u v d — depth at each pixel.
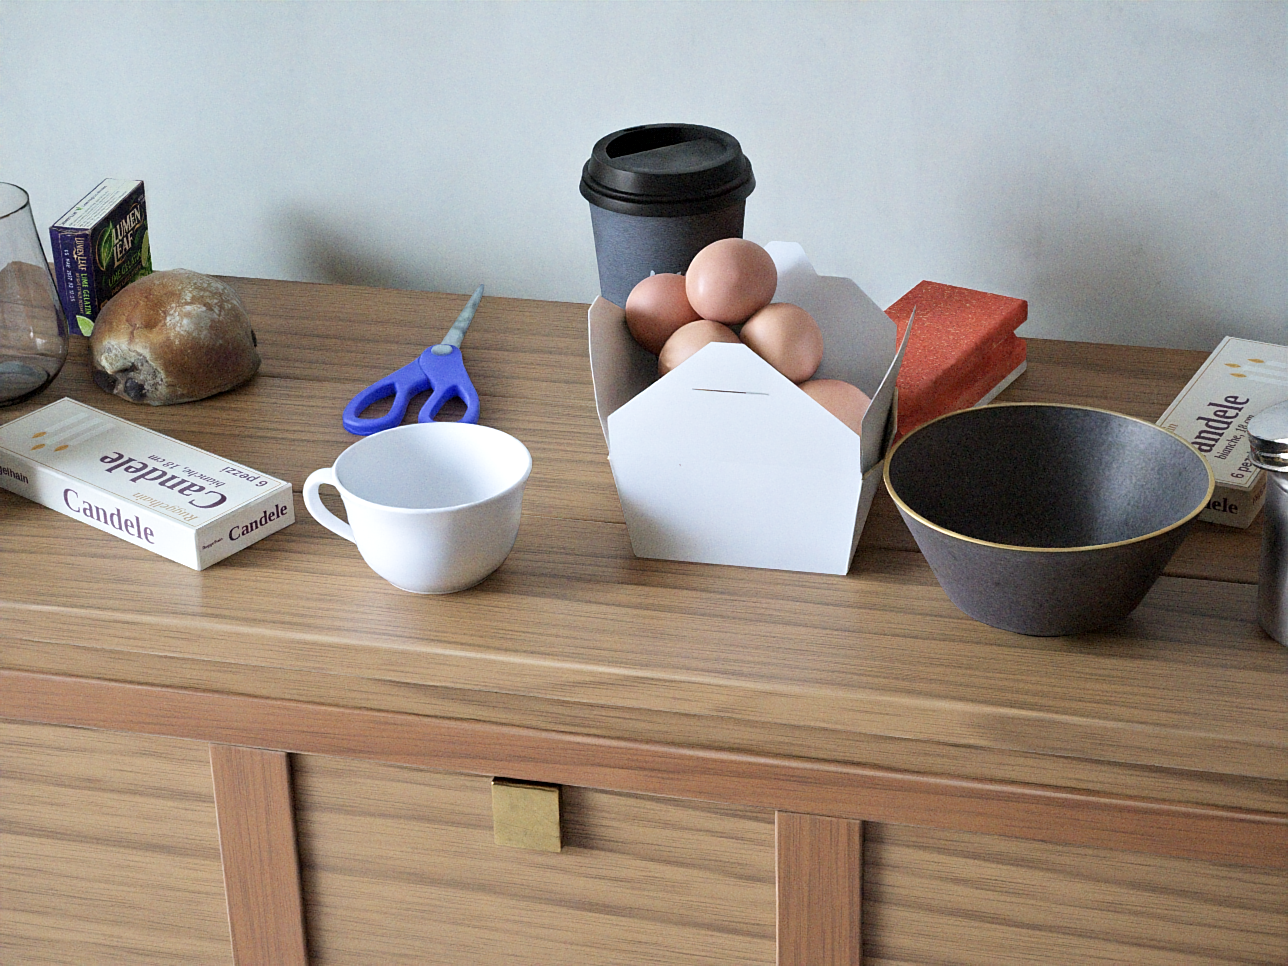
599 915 1.471
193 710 1.469
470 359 1.716
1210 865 1.364
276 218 1.867
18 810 1.538
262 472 1.534
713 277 1.464
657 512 1.467
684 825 1.432
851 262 1.777
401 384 1.664
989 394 1.637
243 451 1.613
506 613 1.438
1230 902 1.371
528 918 1.483
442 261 1.850
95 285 1.743
